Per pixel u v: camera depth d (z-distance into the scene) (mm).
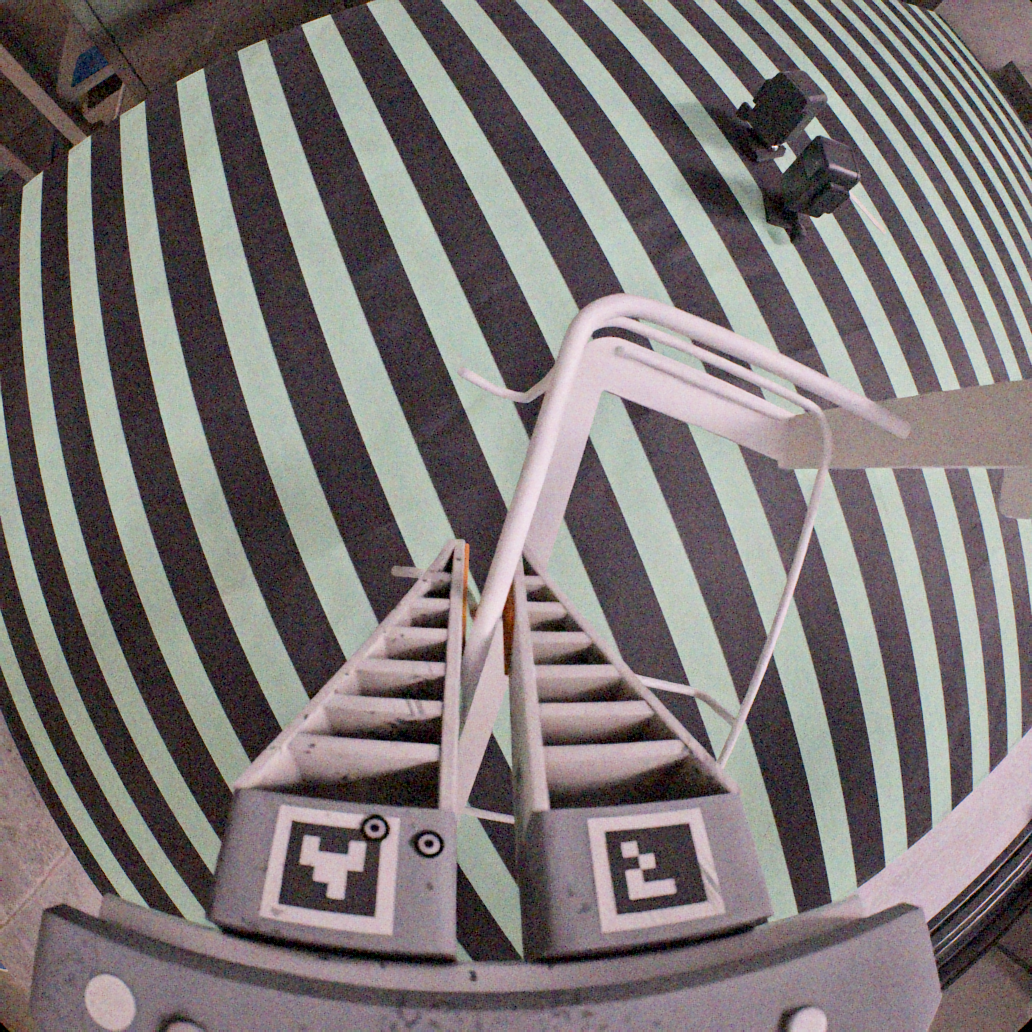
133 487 308
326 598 316
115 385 308
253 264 318
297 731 77
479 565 323
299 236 321
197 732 306
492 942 315
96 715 299
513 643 110
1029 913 1017
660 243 338
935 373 354
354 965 53
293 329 319
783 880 332
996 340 364
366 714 85
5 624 294
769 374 341
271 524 315
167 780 302
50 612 299
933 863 346
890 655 343
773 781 333
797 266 346
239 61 320
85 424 306
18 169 800
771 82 275
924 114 373
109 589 304
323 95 325
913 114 371
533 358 329
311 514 317
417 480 322
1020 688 357
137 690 303
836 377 345
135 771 300
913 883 344
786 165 350
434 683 94
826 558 340
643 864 62
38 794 290
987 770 352
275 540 315
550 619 112
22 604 296
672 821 68
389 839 63
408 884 58
